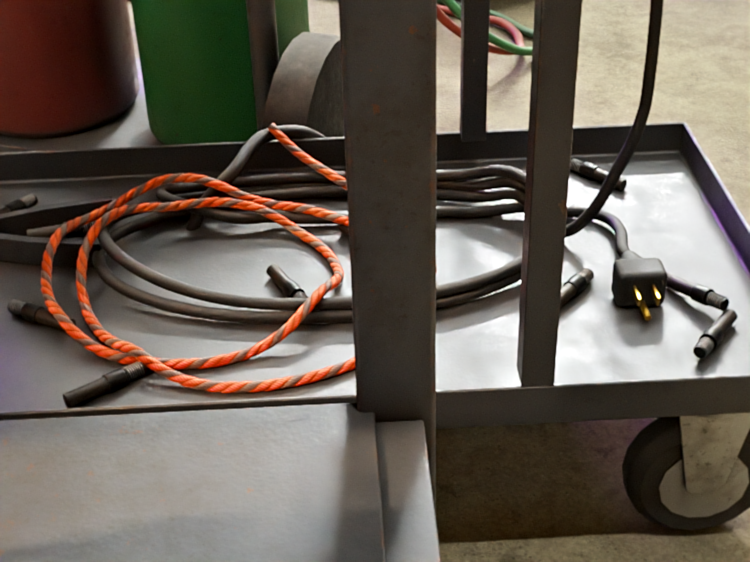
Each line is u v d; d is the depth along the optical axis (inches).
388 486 19.65
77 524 18.89
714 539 31.70
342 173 37.00
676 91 55.41
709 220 35.43
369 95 17.63
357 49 17.22
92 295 32.95
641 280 31.12
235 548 18.37
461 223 35.68
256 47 42.13
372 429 20.63
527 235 25.30
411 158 18.25
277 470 19.82
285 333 30.36
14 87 47.84
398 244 19.10
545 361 26.96
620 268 31.34
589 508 32.79
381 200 18.64
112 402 28.98
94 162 38.39
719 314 31.38
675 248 34.17
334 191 36.94
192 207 35.23
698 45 59.93
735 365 29.54
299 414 21.03
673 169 38.16
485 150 38.81
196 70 45.02
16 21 46.28
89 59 48.22
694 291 31.34
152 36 45.15
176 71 45.34
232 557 18.21
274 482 19.58
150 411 27.23
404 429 20.85
